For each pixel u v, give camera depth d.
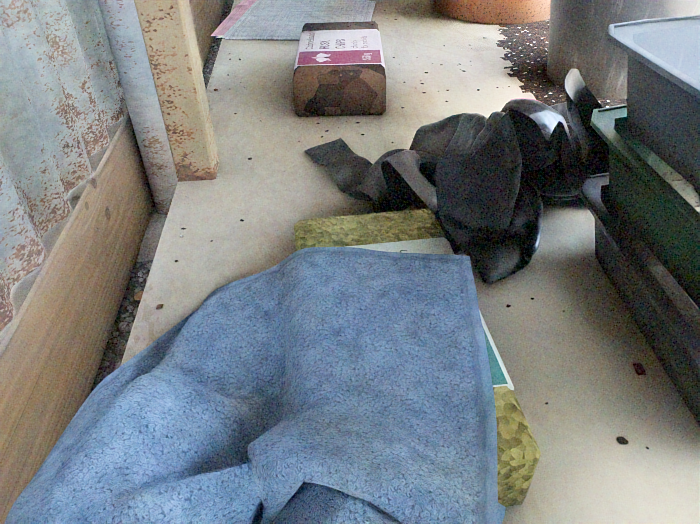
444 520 0.207
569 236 0.439
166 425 0.254
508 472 0.248
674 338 0.308
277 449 0.223
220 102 0.656
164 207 0.817
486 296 0.388
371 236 0.370
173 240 0.447
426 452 0.234
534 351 0.348
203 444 0.258
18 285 0.486
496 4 0.840
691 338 0.284
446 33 0.836
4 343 0.434
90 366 0.583
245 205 0.484
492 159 0.359
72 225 0.563
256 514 0.251
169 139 0.492
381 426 0.246
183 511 0.222
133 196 0.753
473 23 0.871
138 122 0.736
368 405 0.260
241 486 0.235
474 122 0.459
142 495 0.222
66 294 0.540
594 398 0.320
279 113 0.629
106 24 0.663
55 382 0.507
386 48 0.790
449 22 0.877
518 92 0.660
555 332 0.360
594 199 0.385
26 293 0.477
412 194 0.473
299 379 0.279
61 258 0.535
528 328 0.364
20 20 0.508
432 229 0.375
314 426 0.241
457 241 0.406
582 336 0.357
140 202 0.781
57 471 0.237
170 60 0.449
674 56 0.332
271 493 0.217
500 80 0.689
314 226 0.380
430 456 0.232
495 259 0.390
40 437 0.475
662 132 0.298
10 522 0.248
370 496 0.206
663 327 0.320
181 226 0.462
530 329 0.363
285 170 0.530
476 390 0.265
